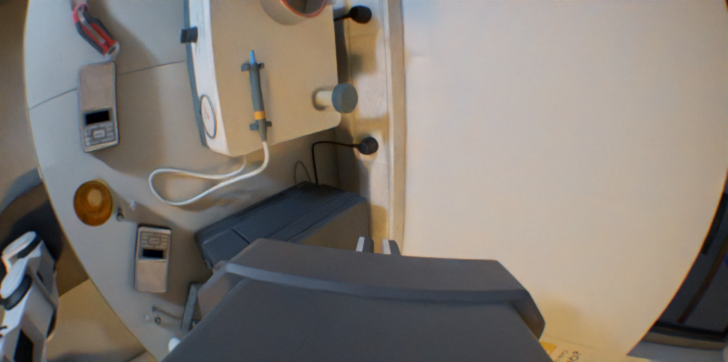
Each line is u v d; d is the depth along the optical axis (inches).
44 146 6.05
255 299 2.11
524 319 2.26
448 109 16.66
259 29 11.05
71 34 5.60
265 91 12.48
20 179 14.61
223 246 13.47
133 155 10.98
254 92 11.32
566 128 11.68
